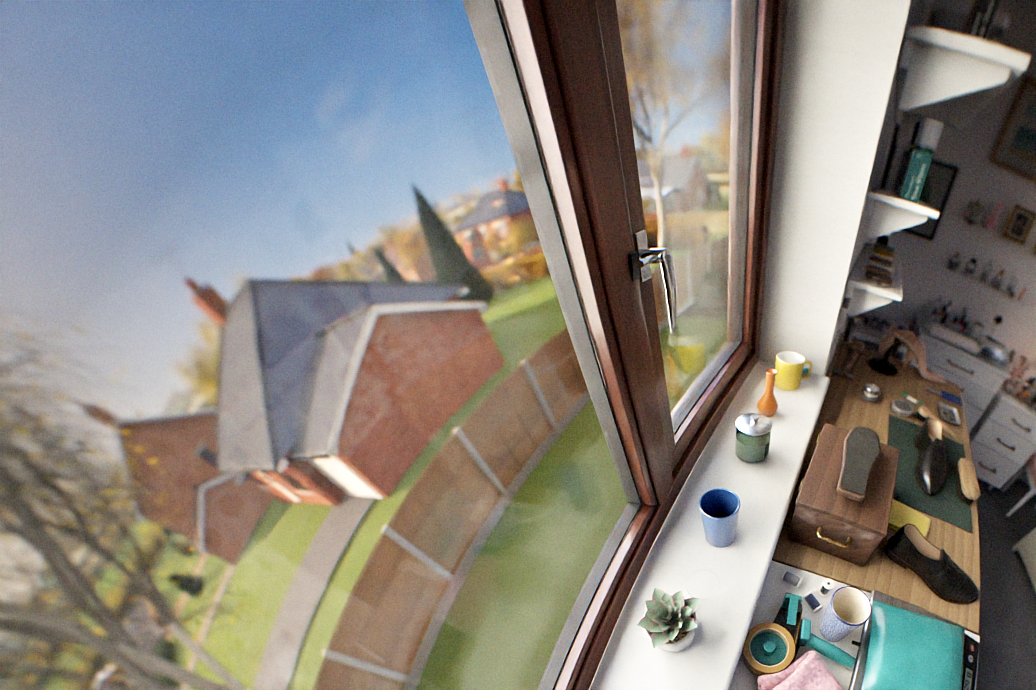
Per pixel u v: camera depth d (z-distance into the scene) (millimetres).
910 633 637
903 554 742
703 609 625
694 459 701
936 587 751
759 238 459
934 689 612
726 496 595
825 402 950
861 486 615
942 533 820
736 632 615
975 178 505
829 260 500
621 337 297
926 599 763
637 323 306
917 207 327
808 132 222
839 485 616
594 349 298
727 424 762
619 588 579
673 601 534
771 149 255
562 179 107
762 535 671
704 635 612
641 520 592
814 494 660
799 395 808
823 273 539
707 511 621
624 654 600
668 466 588
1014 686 1643
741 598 633
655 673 592
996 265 847
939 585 739
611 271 217
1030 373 1324
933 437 885
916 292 1214
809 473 676
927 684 613
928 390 1012
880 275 560
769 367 848
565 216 140
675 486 658
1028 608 1782
